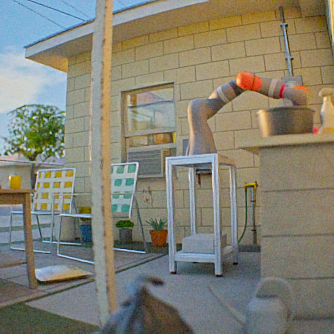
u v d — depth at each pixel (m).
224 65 3.757
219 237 2.274
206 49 3.857
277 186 1.448
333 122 1.501
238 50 3.695
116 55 4.387
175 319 0.916
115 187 3.359
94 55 1.385
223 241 2.557
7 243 3.702
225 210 3.673
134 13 3.747
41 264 2.670
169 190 2.458
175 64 4.014
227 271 2.420
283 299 1.400
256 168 3.558
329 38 3.268
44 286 2.006
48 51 4.448
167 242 3.940
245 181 3.600
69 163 4.618
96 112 1.359
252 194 3.533
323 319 1.302
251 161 3.583
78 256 3.114
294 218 1.408
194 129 2.536
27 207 1.949
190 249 2.434
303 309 1.357
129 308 0.904
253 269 2.422
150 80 4.144
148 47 4.185
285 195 1.431
